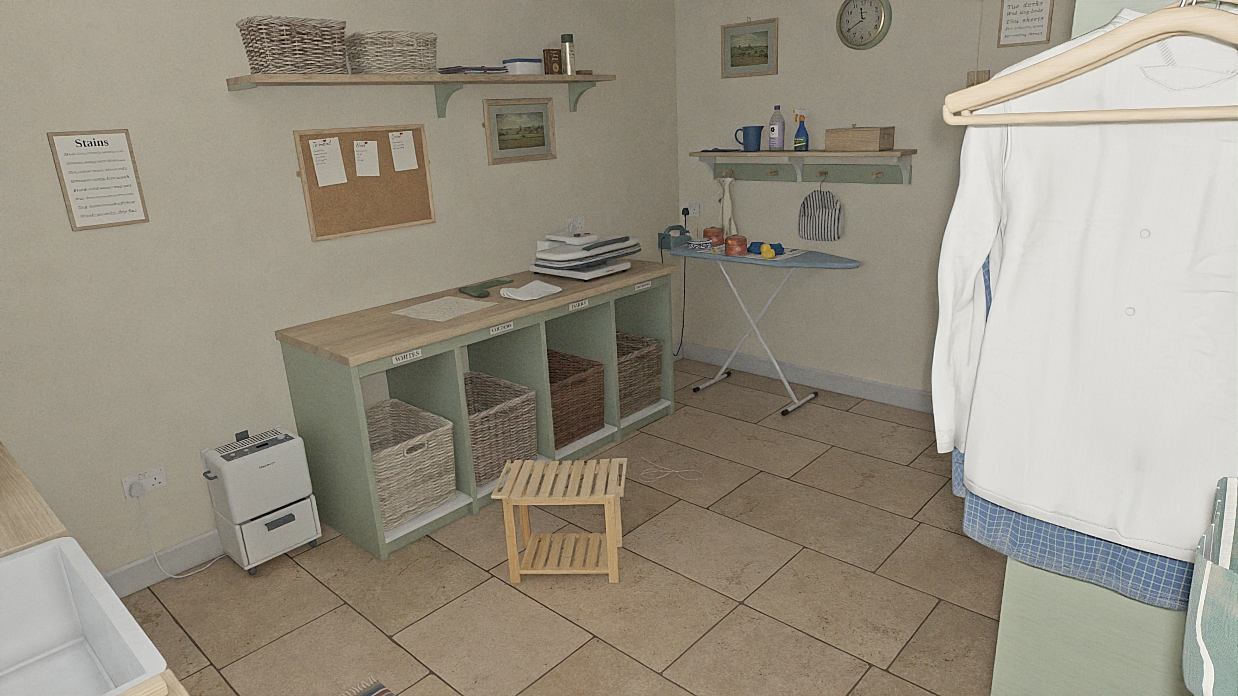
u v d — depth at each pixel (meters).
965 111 0.891
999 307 0.991
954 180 3.754
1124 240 0.896
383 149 3.336
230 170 2.894
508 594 2.752
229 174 2.894
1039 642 1.241
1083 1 0.985
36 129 2.439
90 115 2.539
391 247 3.460
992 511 1.151
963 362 1.060
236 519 2.844
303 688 2.341
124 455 2.788
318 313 3.253
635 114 4.520
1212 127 0.805
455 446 3.275
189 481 2.974
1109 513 0.974
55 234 2.523
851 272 4.257
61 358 2.593
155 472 2.868
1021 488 1.033
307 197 3.114
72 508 2.693
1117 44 0.727
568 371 4.103
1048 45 3.340
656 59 4.576
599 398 3.862
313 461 3.225
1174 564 1.004
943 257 1.025
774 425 4.086
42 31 2.409
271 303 3.096
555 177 4.131
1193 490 0.899
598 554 2.972
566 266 3.623
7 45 2.352
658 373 4.192
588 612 2.629
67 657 1.517
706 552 2.949
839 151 3.922
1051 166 0.932
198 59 2.750
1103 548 1.069
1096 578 1.082
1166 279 0.874
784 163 4.373
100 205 2.591
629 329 4.348
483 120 3.718
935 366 1.074
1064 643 1.213
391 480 3.319
